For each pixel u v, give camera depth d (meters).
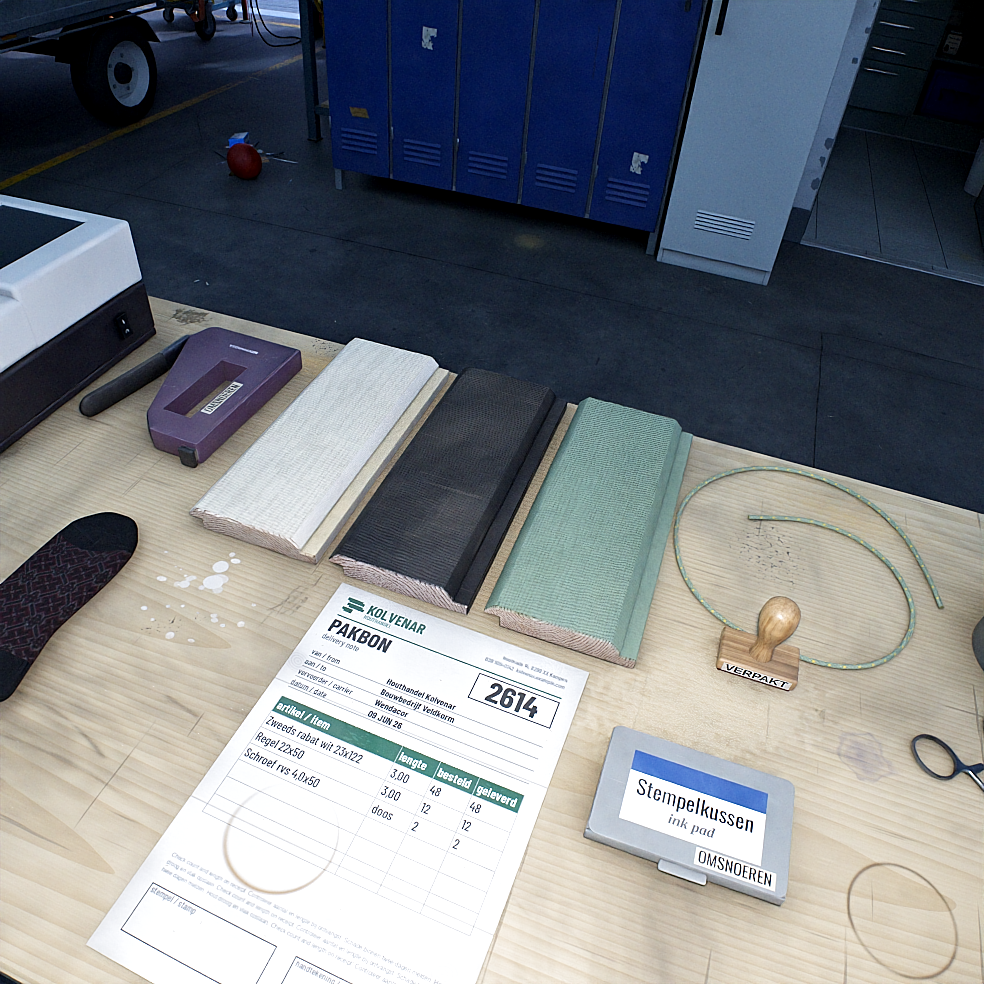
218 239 3.028
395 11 2.869
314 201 3.359
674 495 0.706
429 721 0.530
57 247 0.719
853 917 0.448
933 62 4.677
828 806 0.501
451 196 3.496
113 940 0.411
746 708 0.554
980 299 3.124
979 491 2.176
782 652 0.574
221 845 0.456
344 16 2.944
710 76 2.615
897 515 0.723
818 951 0.433
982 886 0.465
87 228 0.752
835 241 3.442
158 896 0.431
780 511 0.715
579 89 2.834
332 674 0.552
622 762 0.498
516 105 2.950
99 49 3.614
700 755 0.506
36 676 0.532
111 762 0.490
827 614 0.626
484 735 0.525
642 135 2.864
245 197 3.351
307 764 0.500
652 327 2.731
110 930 0.415
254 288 2.751
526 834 0.475
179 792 0.479
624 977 0.418
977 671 0.591
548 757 0.515
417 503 0.658
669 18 2.580
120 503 0.665
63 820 0.459
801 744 0.535
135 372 0.771
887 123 4.784
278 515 0.636
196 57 5.087
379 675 0.555
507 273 2.962
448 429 0.736
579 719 0.539
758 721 0.547
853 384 2.550
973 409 2.495
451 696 0.546
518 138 3.031
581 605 0.587
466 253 3.067
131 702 0.524
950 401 2.520
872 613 0.629
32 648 0.532
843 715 0.554
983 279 3.277
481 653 0.575
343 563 0.612
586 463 0.712
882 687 0.575
